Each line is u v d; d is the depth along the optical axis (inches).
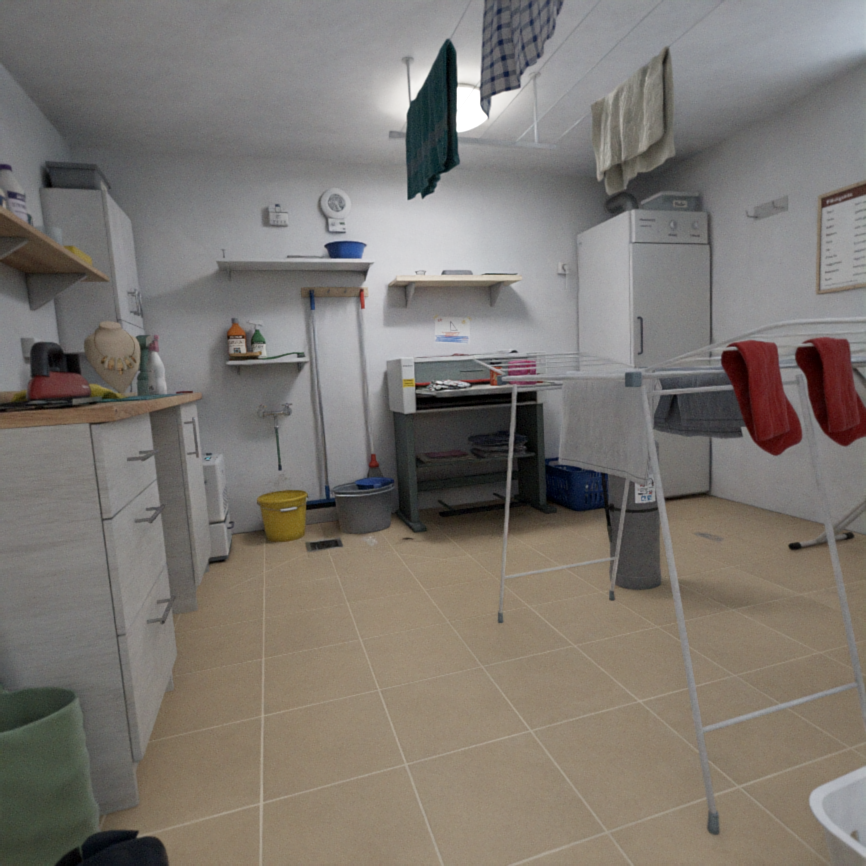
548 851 41.43
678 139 130.18
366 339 136.09
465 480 144.17
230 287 127.83
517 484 155.00
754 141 123.65
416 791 48.10
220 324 127.93
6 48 82.19
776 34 89.55
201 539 95.44
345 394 138.14
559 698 60.33
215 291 126.95
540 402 135.55
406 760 51.98
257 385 131.64
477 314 146.67
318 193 131.71
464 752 52.62
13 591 43.74
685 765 49.37
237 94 98.92
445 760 51.69
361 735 55.96
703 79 102.74
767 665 64.51
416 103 77.72
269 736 56.61
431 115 72.29
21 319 84.95
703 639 71.26
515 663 67.98
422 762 51.59
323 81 96.17
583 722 56.07
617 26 85.08
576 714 57.41
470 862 40.82
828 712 55.52
